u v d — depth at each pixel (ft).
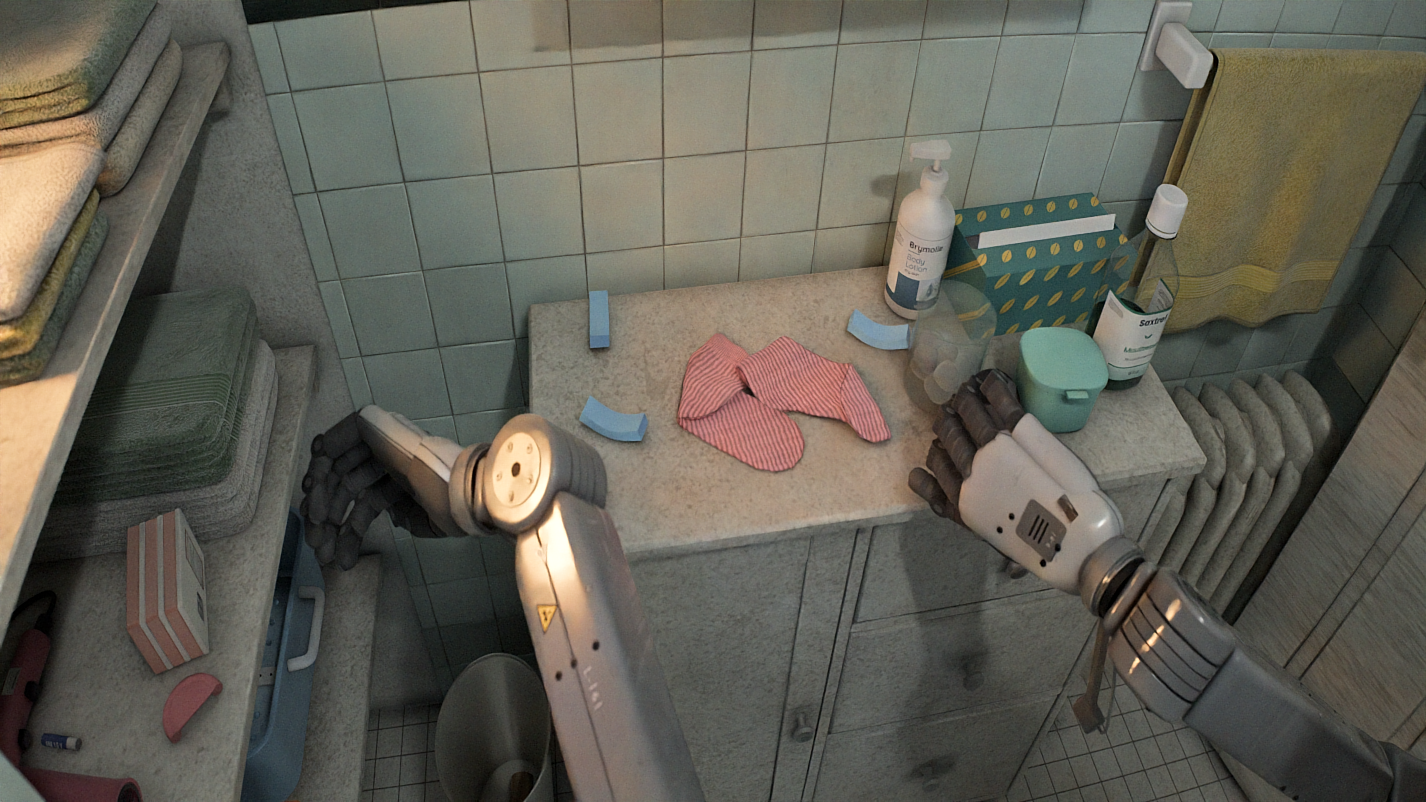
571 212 3.534
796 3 3.162
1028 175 3.798
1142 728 5.457
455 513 2.304
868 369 3.450
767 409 3.284
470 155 3.310
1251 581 5.005
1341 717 2.393
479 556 4.728
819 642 3.549
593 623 1.950
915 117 3.531
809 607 3.381
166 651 2.675
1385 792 2.280
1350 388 4.828
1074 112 3.636
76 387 1.853
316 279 3.542
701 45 3.200
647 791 1.785
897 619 3.549
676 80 3.267
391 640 5.087
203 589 2.878
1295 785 2.262
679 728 1.982
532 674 4.713
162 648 2.666
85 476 2.761
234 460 3.006
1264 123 3.455
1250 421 4.413
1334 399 4.961
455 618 5.025
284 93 3.043
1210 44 3.529
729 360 3.442
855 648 3.622
